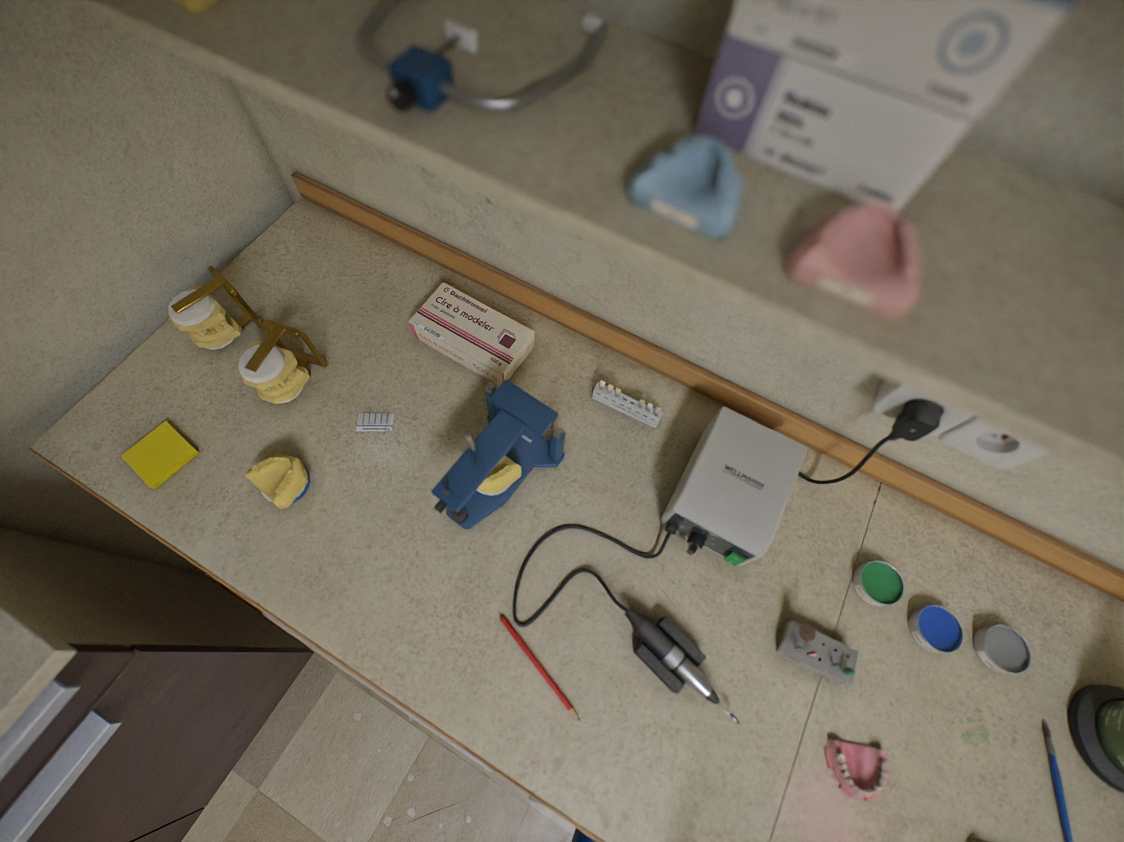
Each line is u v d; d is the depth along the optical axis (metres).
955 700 0.672
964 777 0.637
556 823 1.254
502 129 0.389
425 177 0.780
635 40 0.440
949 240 0.357
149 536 1.142
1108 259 0.355
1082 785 0.638
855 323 0.326
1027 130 0.381
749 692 0.668
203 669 0.888
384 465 0.779
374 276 0.924
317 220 0.973
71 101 0.674
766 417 0.806
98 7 0.441
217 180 0.897
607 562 0.730
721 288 0.339
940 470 0.725
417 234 0.902
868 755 0.639
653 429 0.818
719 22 0.425
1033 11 0.253
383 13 0.425
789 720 0.657
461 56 0.424
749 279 0.337
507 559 0.727
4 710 0.549
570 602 0.706
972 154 0.395
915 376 0.317
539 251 0.785
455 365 0.854
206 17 0.434
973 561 0.748
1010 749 0.651
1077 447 0.299
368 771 1.285
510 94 0.406
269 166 0.973
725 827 0.608
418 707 0.649
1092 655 0.701
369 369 0.845
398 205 0.878
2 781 0.617
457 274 0.932
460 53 0.425
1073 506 0.653
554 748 0.636
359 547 0.727
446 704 0.651
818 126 0.344
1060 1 0.247
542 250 0.779
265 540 0.727
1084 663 0.696
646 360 0.848
